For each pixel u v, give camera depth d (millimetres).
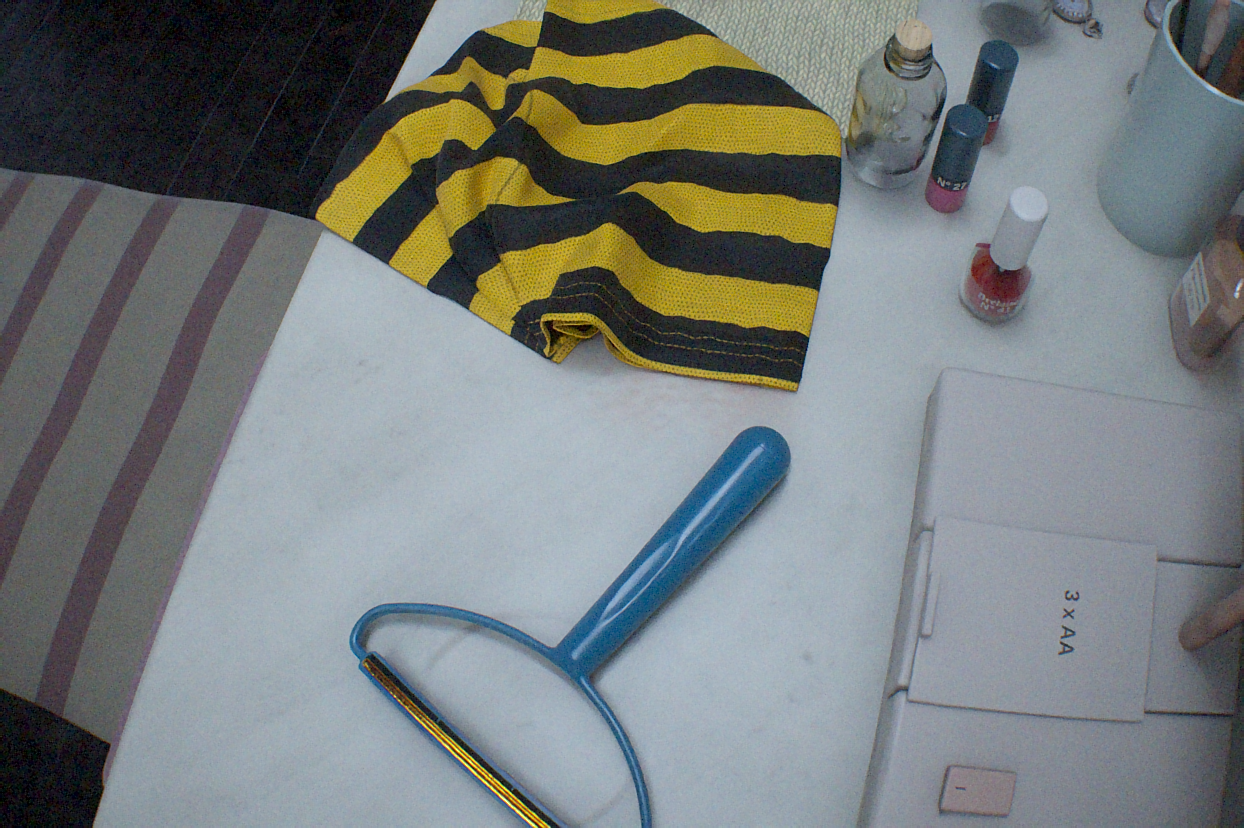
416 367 442
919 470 395
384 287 466
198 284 1398
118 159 1553
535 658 368
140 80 1654
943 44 531
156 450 1253
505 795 324
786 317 439
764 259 456
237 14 1725
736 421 418
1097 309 434
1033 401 380
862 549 383
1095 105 502
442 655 370
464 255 456
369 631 376
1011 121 498
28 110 1643
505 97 507
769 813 327
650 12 530
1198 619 306
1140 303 433
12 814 967
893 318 440
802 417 417
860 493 396
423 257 470
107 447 1258
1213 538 338
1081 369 418
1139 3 545
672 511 398
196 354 1333
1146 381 411
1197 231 427
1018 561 341
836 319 442
